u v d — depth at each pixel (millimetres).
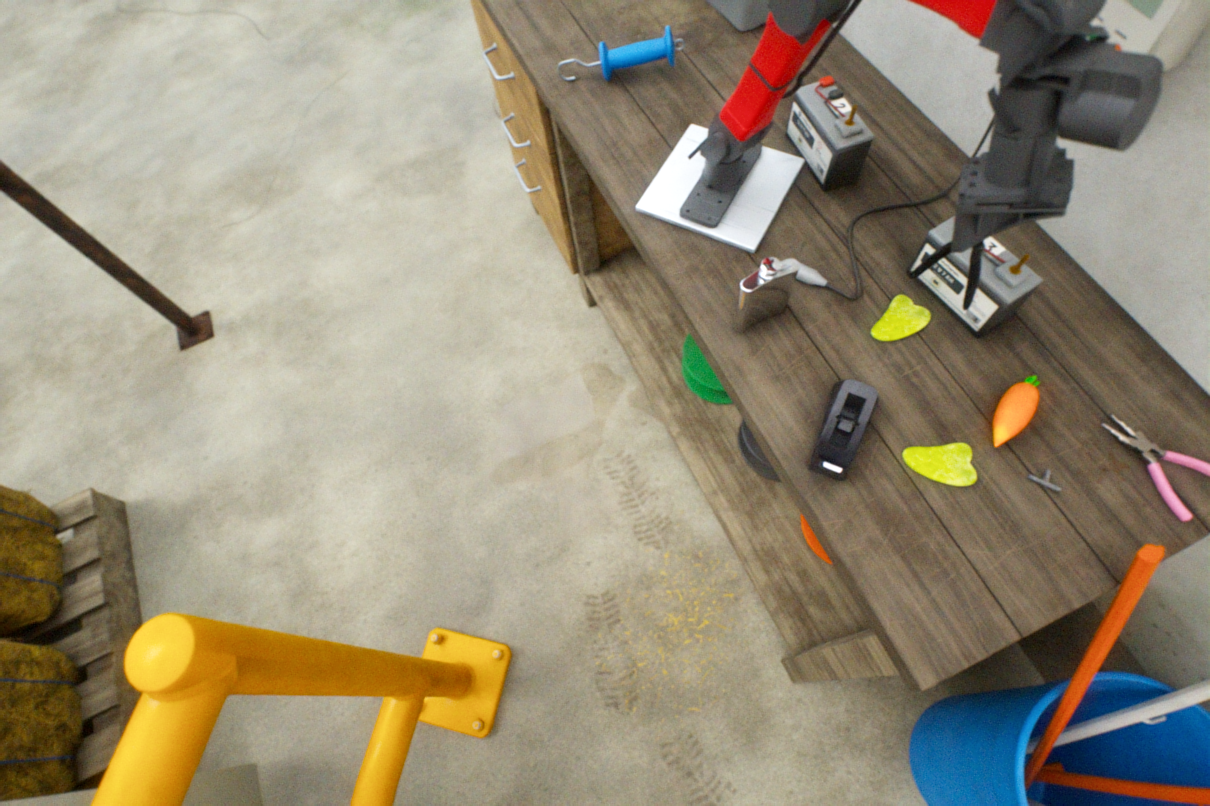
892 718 1438
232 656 661
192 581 1774
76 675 1544
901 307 907
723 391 1642
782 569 1444
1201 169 708
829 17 696
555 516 1735
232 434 1964
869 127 1067
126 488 1926
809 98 980
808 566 1440
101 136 2671
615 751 1476
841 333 907
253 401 2007
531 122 1479
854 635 1053
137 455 1971
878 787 1384
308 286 2181
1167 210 765
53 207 1610
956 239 696
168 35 2935
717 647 1547
